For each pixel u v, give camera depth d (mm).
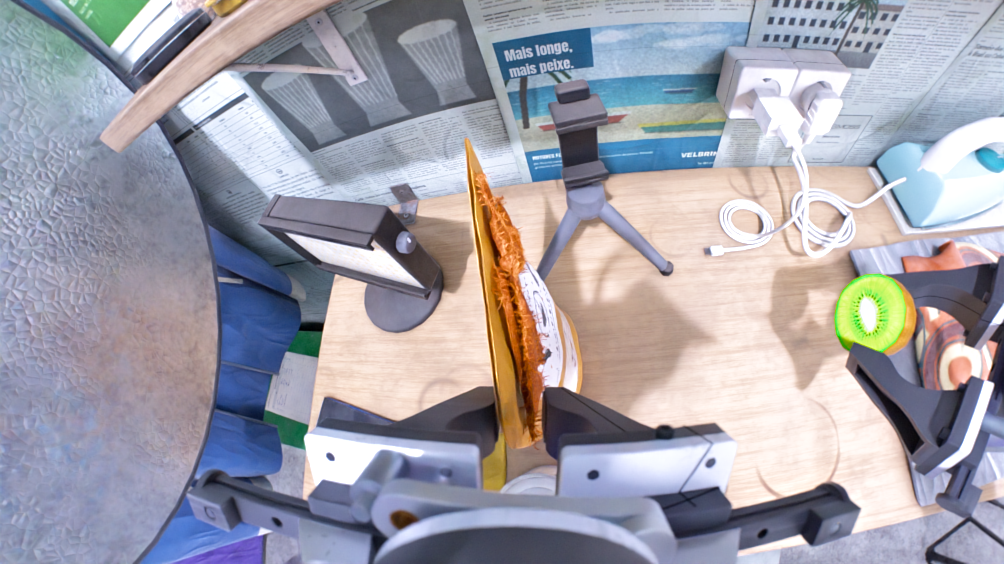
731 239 357
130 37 204
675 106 327
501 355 131
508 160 428
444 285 429
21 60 132
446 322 407
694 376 312
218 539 358
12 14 118
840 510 52
